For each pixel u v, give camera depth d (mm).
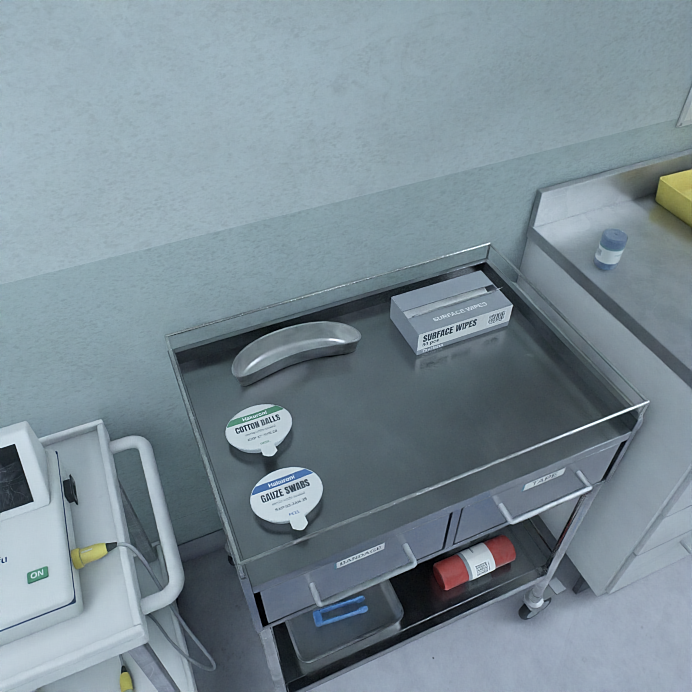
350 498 966
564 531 1322
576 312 1350
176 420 1380
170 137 948
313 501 938
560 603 1699
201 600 1716
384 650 1338
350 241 1233
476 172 1244
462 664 1593
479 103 1135
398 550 993
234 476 997
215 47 887
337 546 911
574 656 1604
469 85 1101
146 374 1253
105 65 846
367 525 934
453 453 1023
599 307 1276
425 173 1194
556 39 1109
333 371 1153
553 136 1263
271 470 1004
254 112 975
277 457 1021
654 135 1382
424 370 1152
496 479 987
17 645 891
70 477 1038
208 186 1029
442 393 1113
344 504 959
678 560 1781
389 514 946
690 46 1248
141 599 944
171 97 909
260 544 915
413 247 1315
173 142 955
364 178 1145
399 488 978
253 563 894
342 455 1023
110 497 1042
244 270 1176
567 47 1130
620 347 1252
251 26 888
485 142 1202
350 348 1167
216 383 1136
